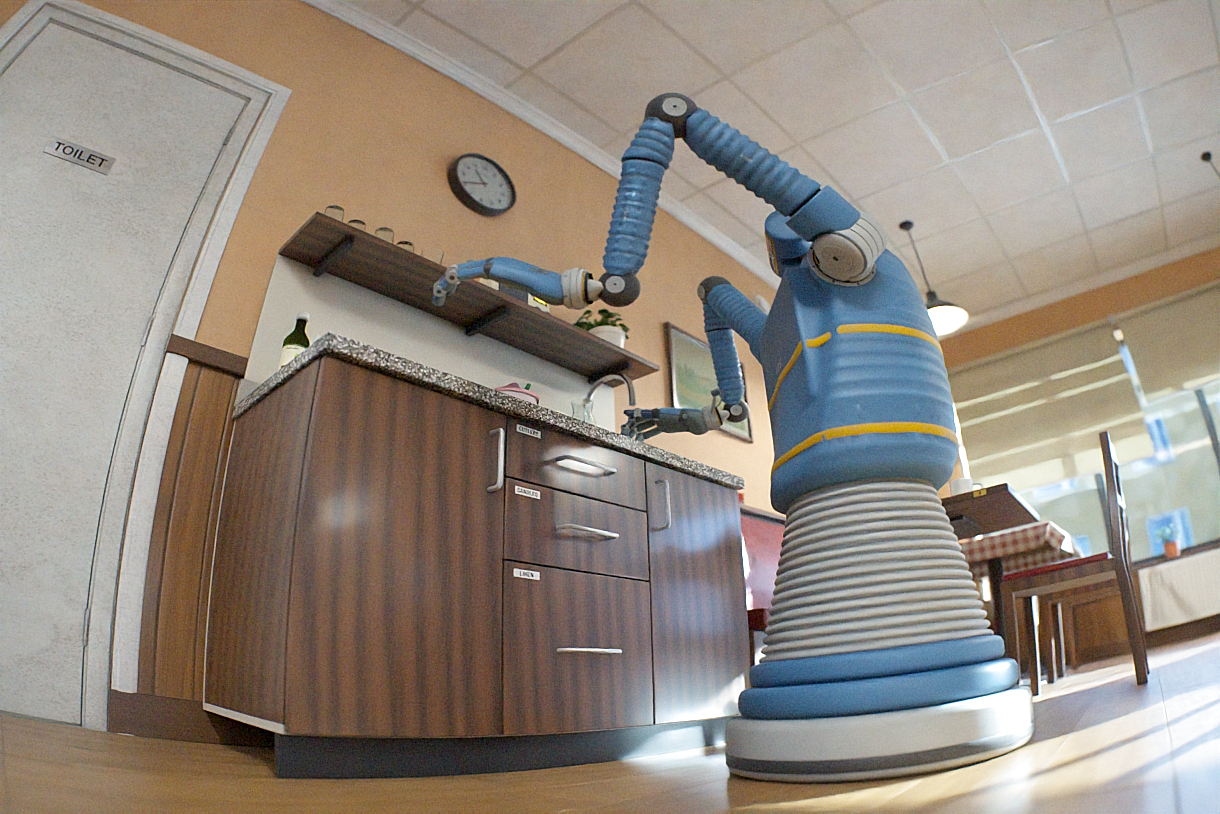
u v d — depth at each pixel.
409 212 2.274
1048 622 2.429
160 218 1.598
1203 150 2.664
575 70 2.728
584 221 3.015
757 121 3.016
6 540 1.112
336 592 1.142
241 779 0.895
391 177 2.260
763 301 4.031
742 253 4.039
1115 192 3.187
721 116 2.995
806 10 2.346
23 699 1.017
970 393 4.604
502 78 2.760
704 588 1.901
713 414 2.147
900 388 1.243
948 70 2.565
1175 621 3.030
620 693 1.543
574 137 3.126
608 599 1.619
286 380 1.393
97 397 1.370
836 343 1.294
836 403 1.253
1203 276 3.463
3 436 1.167
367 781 1.049
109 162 1.498
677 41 2.561
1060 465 3.977
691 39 2.547
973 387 4.599
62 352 1.323
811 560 1.229
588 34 2.529
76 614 1.184
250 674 1.134
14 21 1.241
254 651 1.143
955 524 2.133
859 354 1.271
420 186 2.349
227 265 1.716
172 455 1.467
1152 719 0.859
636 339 3.000
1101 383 3.898
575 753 1.436
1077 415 3.976
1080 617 3.589
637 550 1.749
